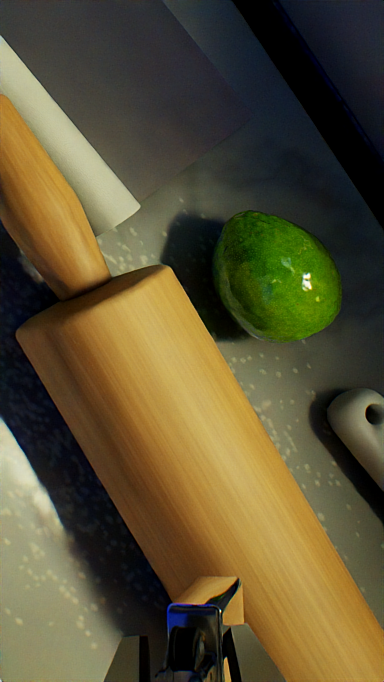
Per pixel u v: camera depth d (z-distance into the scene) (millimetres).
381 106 468
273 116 463
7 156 353
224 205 438
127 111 419
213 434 339
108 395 337
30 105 380
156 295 345
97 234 386
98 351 336
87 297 349
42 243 353
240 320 401
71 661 356
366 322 456
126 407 336
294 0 474
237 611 258
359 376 447
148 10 445
